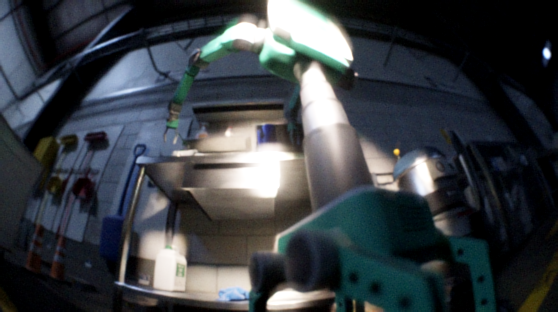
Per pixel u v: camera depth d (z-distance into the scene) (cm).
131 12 377.3
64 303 37.2
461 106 247.3
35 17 246.2
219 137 162.0
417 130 203.2
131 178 157.3
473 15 447.4
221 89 234.6
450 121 219.6
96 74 296.5
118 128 195.4
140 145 169.9
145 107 218.0
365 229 25.1
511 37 437.7
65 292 52.2
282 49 74.5
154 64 263.8
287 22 73.5
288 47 75.7
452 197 83.7
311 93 62.8
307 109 59.4
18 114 258.5
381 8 527.9
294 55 75.8
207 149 174.0
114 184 153.5
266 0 523.1
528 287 16.8
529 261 31.3
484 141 118.2
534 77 554.0
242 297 74.2
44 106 174.5
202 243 130.5
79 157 168.8
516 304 15.6
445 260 28.6
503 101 245.9
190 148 162.3
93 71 296.4
